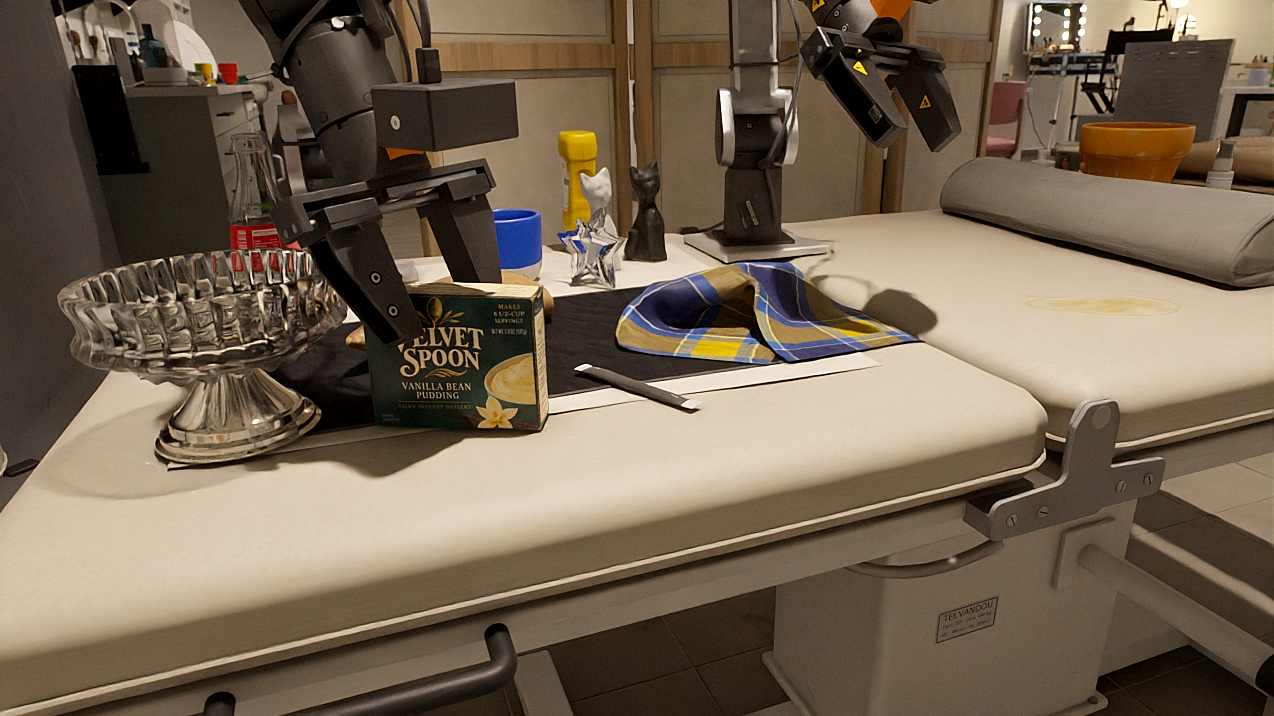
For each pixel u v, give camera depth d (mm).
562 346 660
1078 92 8393
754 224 968
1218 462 742
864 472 499
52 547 393
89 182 2459
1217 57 5013
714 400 553
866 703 950
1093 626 1040
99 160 2568
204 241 2988
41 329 1939
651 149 1440
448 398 502
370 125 456
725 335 672
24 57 2114
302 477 455
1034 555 947
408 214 5611
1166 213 866
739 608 1441
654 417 526
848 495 500
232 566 385
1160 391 588
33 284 1933
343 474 458
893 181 1428
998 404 549
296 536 403
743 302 719
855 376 589
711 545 470
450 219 507
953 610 924
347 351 659
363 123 454
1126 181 964
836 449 497
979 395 556
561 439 498
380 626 407
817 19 678
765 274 712
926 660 937
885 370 599
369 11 457
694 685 1261
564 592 473
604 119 1387
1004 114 4733
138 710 393
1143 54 5252
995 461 540
